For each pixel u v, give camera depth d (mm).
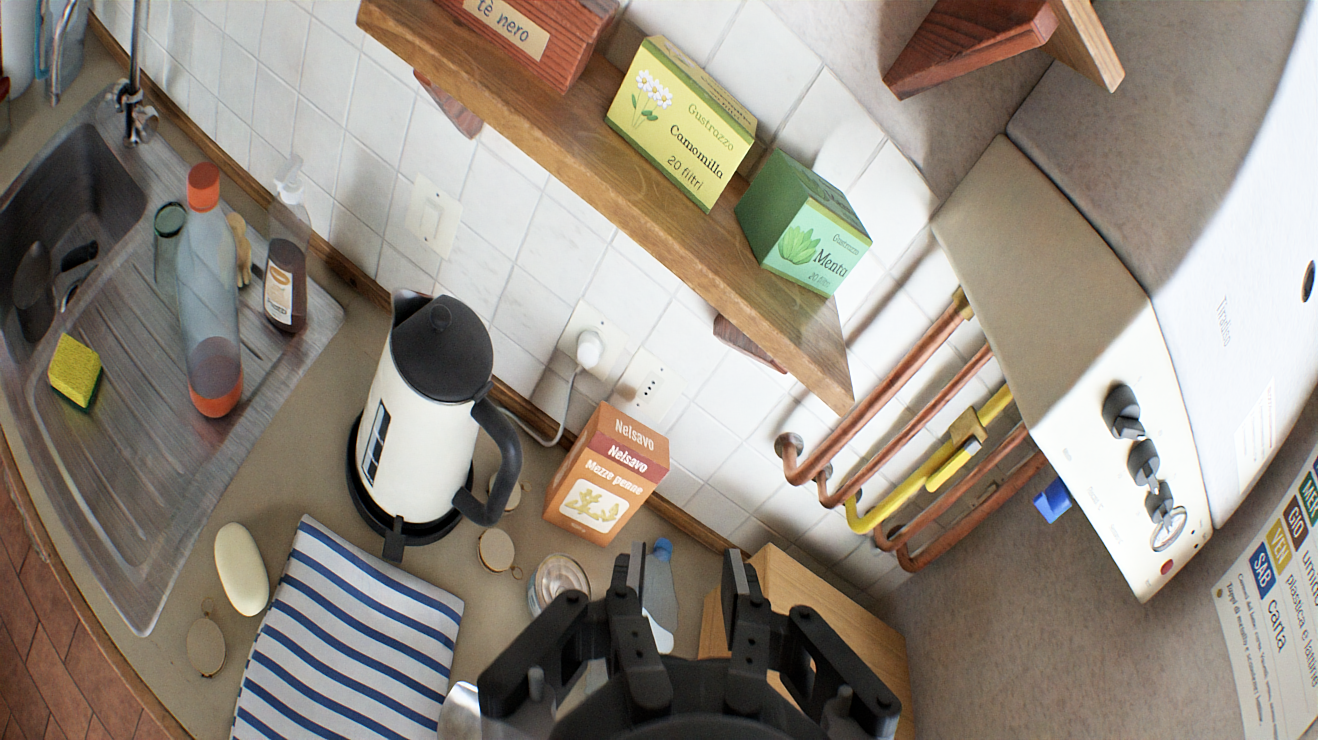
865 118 506
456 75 331
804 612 178
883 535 830
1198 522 343
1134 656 434
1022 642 614
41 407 260
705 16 480
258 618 414
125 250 443
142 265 465
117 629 274
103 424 346
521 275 670
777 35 479
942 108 488
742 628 162
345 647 462
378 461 515
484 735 132
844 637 699
